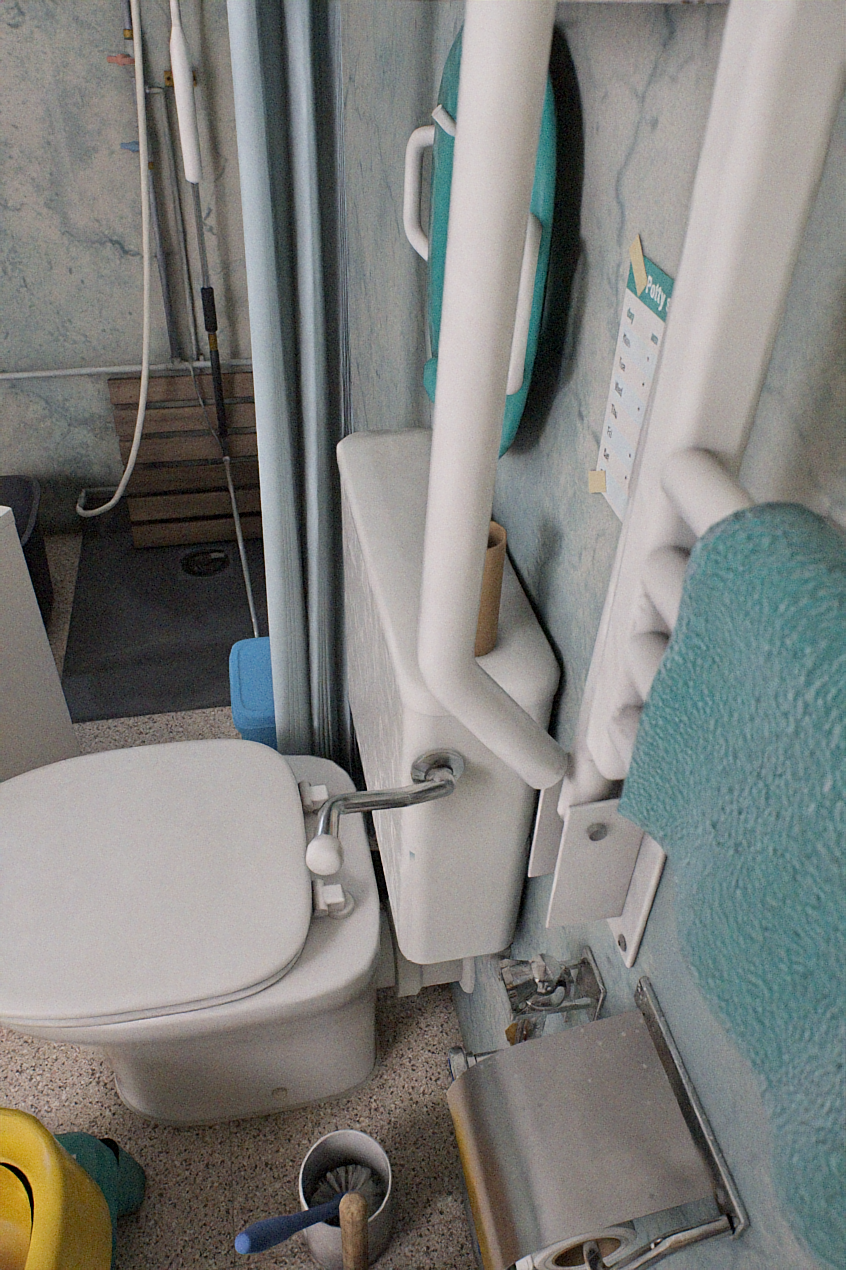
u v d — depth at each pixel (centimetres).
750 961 26.7
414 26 100.6
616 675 38.9
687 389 30.5
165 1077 117.2
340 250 93.8
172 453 220.8
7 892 100.3
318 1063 122.1
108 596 215.2
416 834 79.6
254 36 79.8
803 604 23.9
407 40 104.7
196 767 115.2
